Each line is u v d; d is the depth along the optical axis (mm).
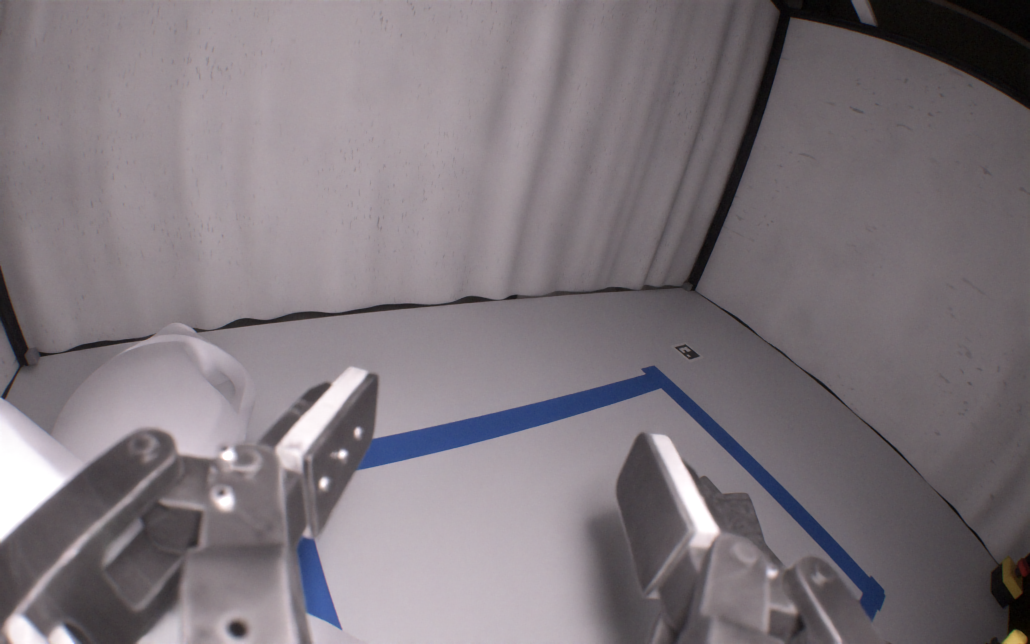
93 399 169
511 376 499
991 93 237
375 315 543
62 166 202
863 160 543
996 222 317
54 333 269
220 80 283
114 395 181
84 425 148
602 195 657
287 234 435
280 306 478
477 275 637
